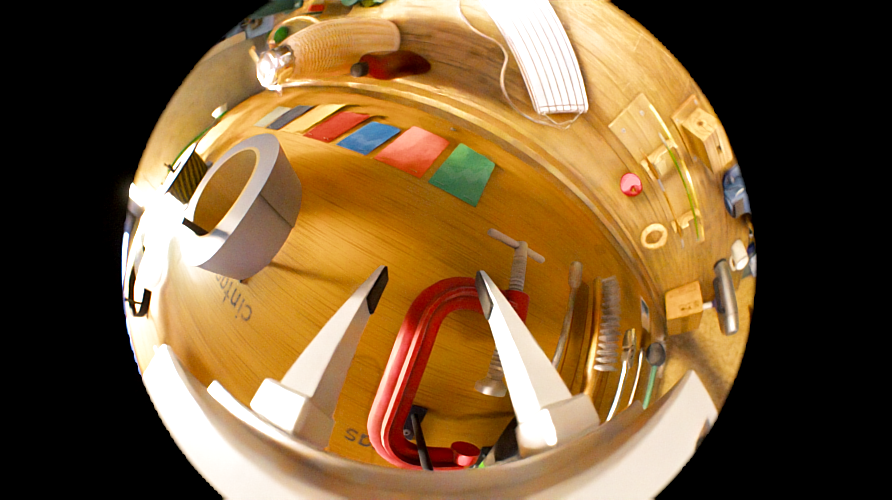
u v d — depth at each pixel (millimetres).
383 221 160
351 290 134
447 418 117
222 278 92
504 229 197
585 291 209
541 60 144
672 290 334
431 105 303
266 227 78
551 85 191
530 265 190
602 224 349
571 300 136
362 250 147
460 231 179
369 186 169
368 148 186
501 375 100
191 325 56
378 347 125
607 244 285
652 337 327
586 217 283
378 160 184
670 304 327
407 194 177
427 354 94
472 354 142
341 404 101
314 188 152
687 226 144
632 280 296
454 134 243
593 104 173
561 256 213
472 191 202
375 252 149
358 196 162
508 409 131
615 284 150
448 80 274
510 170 246
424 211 175
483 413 125
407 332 95
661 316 413
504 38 133
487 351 146
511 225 202
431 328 98
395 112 233
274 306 109
